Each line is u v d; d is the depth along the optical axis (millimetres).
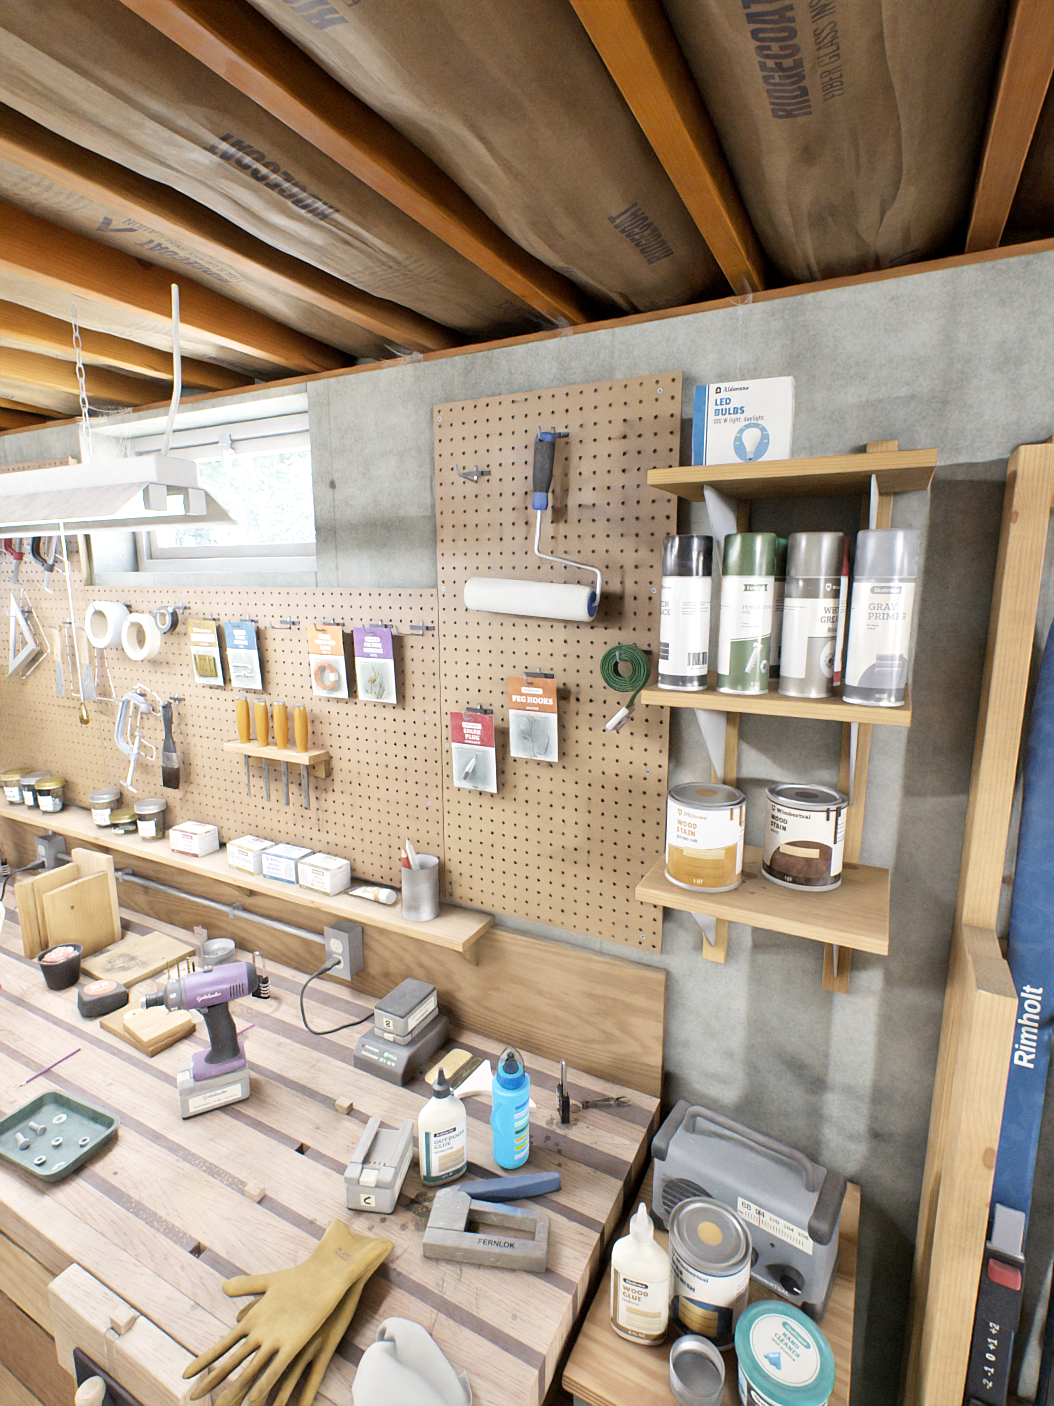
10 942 1817
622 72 600
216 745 1690
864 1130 1123
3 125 691
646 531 1108
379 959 1549
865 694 801
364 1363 803
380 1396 766
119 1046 1414
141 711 1742
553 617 1152
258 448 1695
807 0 515
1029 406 878
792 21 534
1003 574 844
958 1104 809
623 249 933
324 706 1500
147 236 1040
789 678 864
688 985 1229
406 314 1258
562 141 695
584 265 968
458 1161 1094
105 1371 891
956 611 950
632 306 1144
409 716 1395
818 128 674
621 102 681
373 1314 900
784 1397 769
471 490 1246
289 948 1688
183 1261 970
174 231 877
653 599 1121
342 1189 1083
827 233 877
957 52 602
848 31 550
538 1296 922
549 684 1201
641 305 1134
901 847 1030
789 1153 963
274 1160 1137
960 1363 831
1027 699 928
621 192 801
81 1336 910
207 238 898
